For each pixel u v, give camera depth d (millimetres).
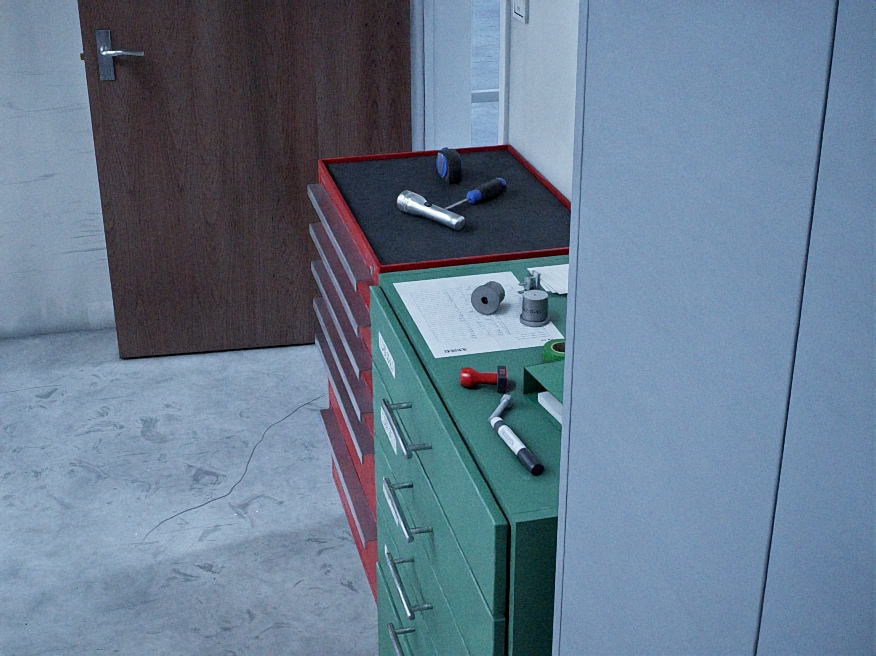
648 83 1060
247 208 4024
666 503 1121
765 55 861
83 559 3148
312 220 4079
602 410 1257
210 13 3753
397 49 3897
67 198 4175
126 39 3741
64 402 3900
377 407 2244
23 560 3144
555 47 2630
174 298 4106
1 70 3958
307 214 4067
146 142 3879
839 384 814
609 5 1124
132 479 3491
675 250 1044
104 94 3796
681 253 1033
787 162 849
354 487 2798
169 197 3964
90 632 2888
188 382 4019
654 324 1104
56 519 3311
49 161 4111
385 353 2107
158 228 3999
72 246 4246
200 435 3712
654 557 1163
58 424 3774
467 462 1655
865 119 752
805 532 879
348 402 2722
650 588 1181
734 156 923
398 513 1918
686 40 979
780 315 881
